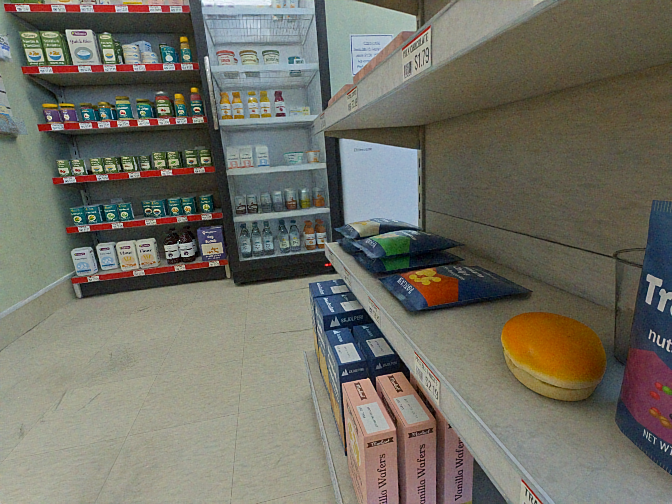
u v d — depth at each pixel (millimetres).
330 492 763
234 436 943
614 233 471
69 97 2208
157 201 2184
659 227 255
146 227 2485
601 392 328
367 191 2148
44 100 2119
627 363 282
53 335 1647
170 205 2210
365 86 481
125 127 2097
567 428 290
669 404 240
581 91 493
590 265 513
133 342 1518
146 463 877
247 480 808
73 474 861
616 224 467
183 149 2415
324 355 840
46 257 1951
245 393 1119
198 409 1061
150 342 1507
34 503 791
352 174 2103
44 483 841
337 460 677
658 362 245
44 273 1917
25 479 857
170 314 1789
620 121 446
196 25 1719
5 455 937
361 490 548
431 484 533
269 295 1947
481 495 587
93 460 899
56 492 814
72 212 2101
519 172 630
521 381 347
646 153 420
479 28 236
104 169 2107
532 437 283
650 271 257
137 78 2142
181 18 2036
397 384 591
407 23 2592
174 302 1950
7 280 1644
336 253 888
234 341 1460
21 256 1756
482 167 732
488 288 539
